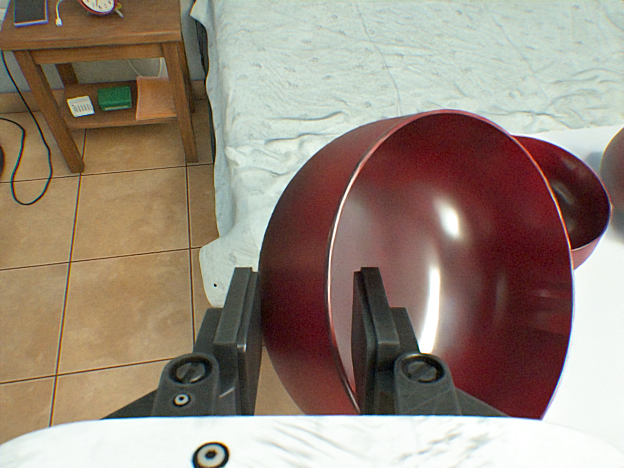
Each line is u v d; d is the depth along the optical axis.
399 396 0.101
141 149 1.632
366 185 0.206
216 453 0.069
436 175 0.211
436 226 0.223
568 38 1.244
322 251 0.132
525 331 0.202
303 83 1.083
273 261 0.148
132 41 1.223
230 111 1.039
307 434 0.073
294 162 0.935
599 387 0.353
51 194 1.502
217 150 1.129
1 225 1.427
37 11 1.224
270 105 1.035
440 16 1.272
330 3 1.277
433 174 0.211
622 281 0.407
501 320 0.213
